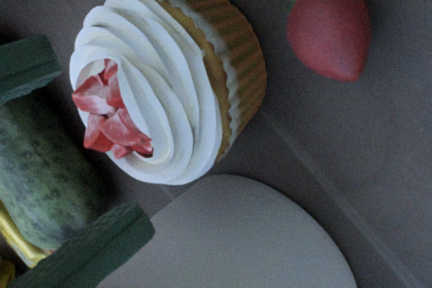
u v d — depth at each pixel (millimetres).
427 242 160
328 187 177
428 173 148
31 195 255
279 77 168
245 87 158
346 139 162
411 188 154
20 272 521
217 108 149
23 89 127
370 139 155
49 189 255
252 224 180
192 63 142
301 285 171
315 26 121
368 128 154
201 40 144
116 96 146
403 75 138
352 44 118
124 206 139
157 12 147
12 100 259
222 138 158
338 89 155
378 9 134
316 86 160
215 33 148
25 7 257
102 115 166
